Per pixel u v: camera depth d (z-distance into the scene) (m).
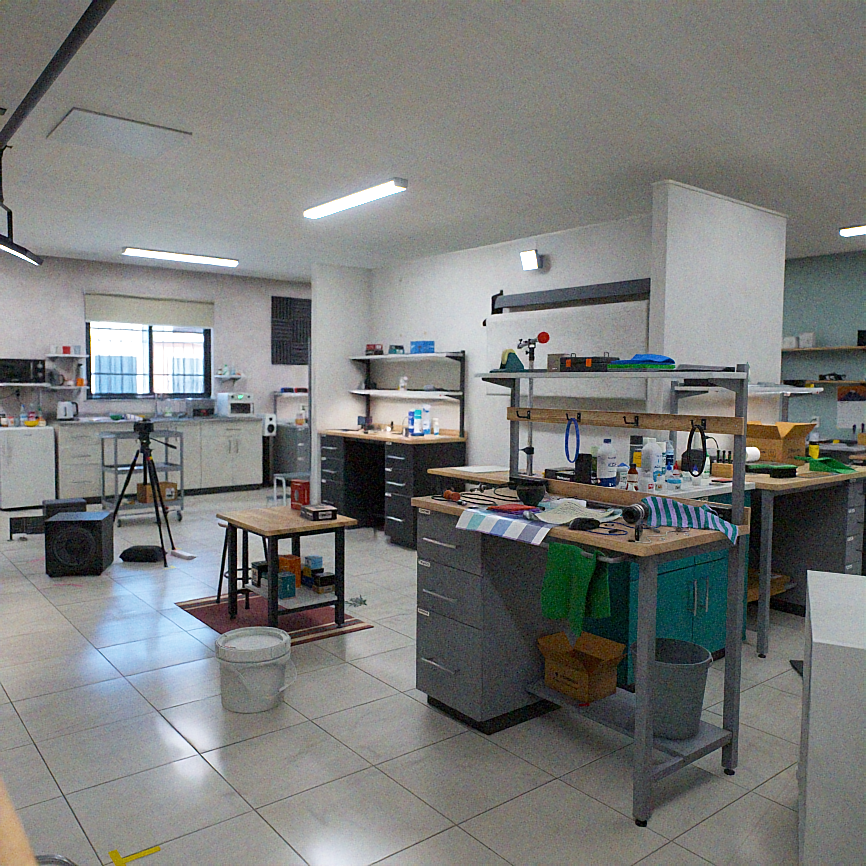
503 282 5.987
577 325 5.144
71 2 2.712
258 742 2.843
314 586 4.192
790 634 4.151
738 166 4.643
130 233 6.982
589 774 2.636
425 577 3.101
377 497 7.115
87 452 8.109
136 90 3.531
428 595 3.089
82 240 7.361
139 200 5.694
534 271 5.722
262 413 9.997
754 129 3.972
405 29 2.891
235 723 2.998
